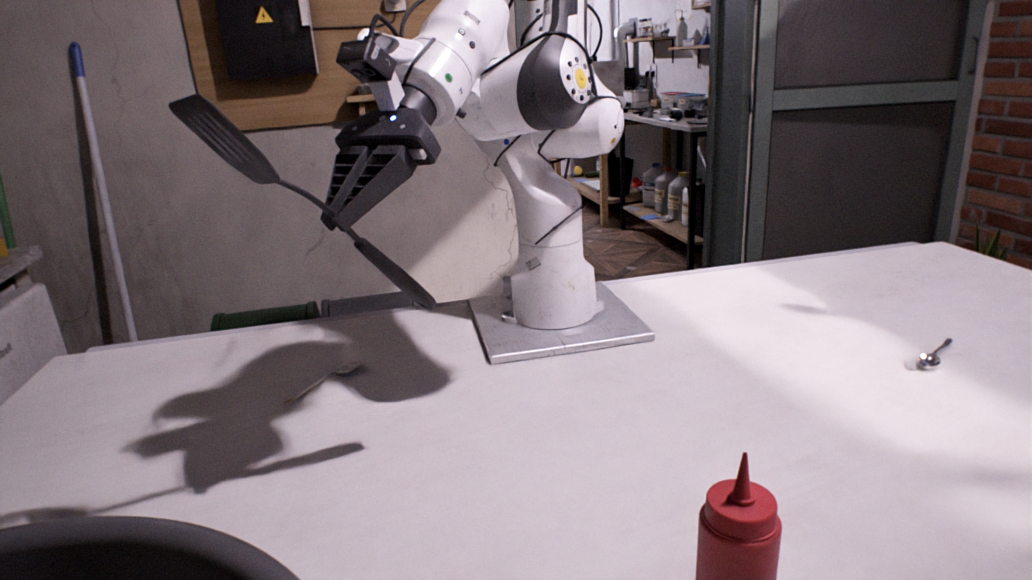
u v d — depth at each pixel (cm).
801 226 253.0
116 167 194.0
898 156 238.4
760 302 116.9
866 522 62.1
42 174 190.1
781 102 228.4
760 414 81.8
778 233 246.5
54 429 89.2
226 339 116.6
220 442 83.7
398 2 191.9
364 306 204.3
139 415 91.7
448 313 121.8
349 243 217.2
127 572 31.6
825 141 235.1
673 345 102.5
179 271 208.1
